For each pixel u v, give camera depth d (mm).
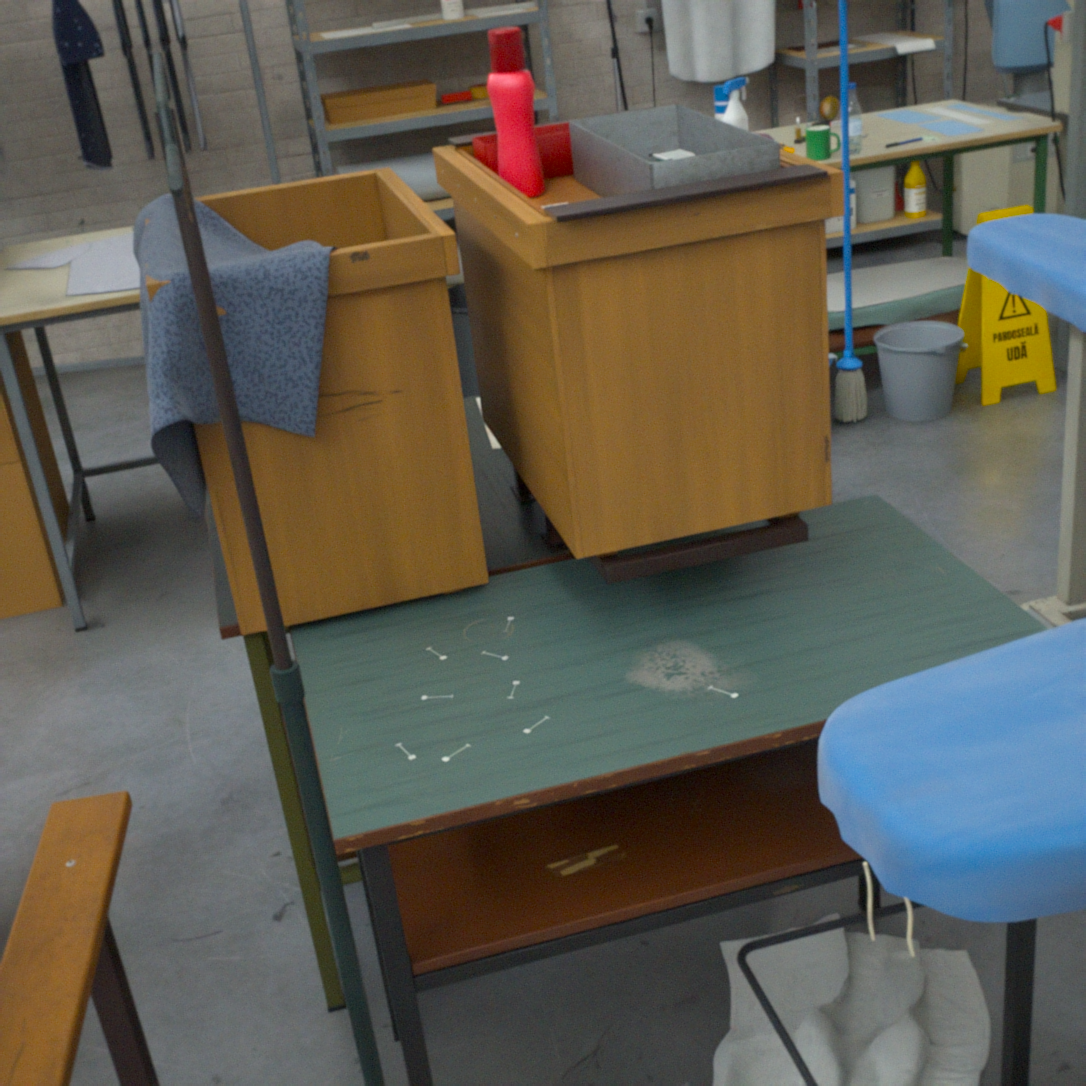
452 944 1766
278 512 1971
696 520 1896
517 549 2237
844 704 1561
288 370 1842
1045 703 1516
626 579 1901
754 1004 2382
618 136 2106
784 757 2049
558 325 1739
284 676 1335
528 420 1999
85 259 3988
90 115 5274
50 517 3771
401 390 1947
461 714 1813
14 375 3605
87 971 1367
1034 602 3344
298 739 1368
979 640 1838
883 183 6501
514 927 1782
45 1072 1248
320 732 1811
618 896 1813
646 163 1741
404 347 1924
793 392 1857
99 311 3597
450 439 1993
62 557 3822
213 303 1191
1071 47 4645
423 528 2036
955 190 6539
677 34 6028
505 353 2064
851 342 4582
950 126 4792
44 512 3762
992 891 1325
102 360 5842
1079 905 1349
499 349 2104
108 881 1492
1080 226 3216
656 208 1693
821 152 4506
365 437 1960
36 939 1414
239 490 1261
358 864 2392
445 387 1961
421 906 1838
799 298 1806
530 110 1989
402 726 1802
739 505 1903
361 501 1996
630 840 1914
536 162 2016
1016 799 1373
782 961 2464
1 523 3937
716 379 1821
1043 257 3026
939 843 1335
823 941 2474
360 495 1992
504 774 1681
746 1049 2274
